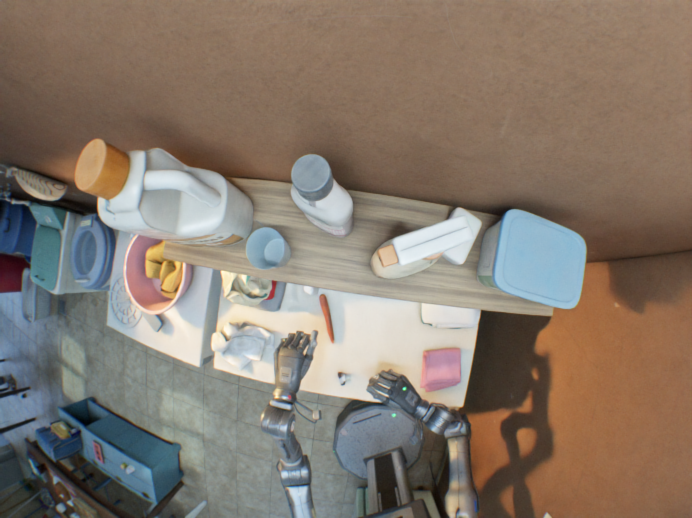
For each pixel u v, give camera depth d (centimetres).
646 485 29.2
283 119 29.0
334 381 93.2
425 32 14.8
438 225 23.3
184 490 164.6
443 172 37.1
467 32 13.9
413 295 48.9
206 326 101.4
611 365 59.2
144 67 18.6
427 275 49.3
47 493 84.6
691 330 33.2
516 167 30.5
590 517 41.0
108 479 151.8
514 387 112.2
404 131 28.4
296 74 21.0
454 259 46.6
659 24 6.3
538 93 17.3
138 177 25.5
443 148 30.4
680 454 24.0
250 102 25.7
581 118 18.0
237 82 22.3
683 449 23.9
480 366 153.7
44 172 55.3
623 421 47.1
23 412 164.5
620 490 36.5
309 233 50.2
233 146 37.4
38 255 104.6
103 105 24.0
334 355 94.2
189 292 100.2
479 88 19.0
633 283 56.8
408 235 23.1
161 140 35.7
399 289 49.0
